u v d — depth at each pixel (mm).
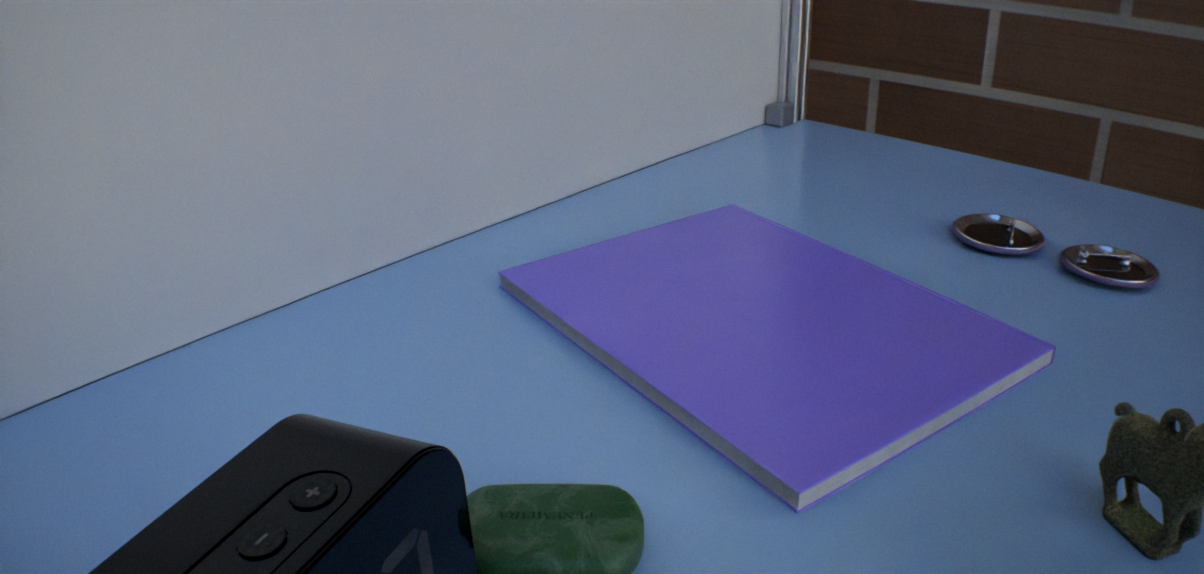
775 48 731
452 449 341
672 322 409
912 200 575
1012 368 362
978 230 517
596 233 537
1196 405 346
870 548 283
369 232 486
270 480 197
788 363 372
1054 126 779
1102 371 375
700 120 683
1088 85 744
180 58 378
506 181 551
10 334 356
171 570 170
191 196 402
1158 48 690
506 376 389
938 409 337
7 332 354
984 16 786
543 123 559
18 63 327
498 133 534
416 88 480
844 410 339
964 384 352
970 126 836
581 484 296
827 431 327
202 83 389
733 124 718
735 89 705
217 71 393
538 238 532
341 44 437
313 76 431
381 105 466
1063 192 586
